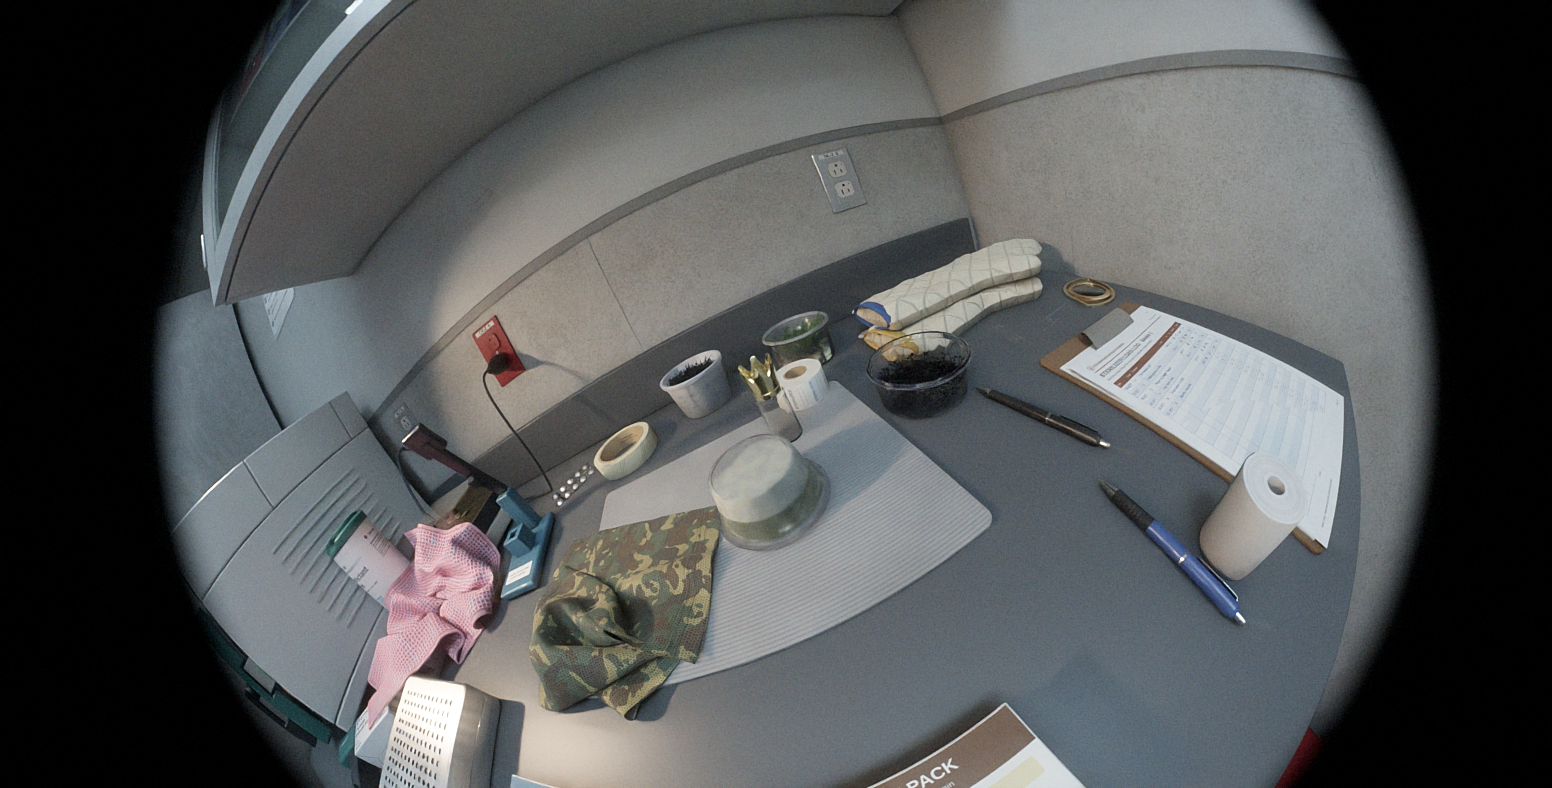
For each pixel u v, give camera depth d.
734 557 0.223
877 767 0.077
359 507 0.209
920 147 0.513
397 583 0.190
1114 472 0.151
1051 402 0.232
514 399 0.452
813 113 0.440
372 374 0.297
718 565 0.221
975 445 0.236
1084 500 0.150
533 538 0.298
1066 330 0.302
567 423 0.486
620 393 0.502
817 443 0.309
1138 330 0.233
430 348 0.352
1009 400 0.248
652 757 0.094
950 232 0.581
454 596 0.198
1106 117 0.216
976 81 0.365
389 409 0.334
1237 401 0.104
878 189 0.526
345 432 0.222
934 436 0.264
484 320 0.387
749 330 0.536
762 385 0.291
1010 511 0.175
